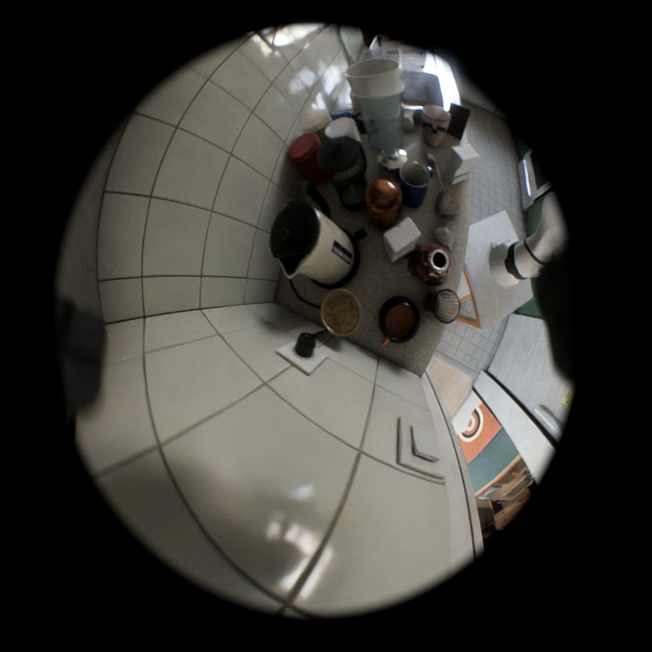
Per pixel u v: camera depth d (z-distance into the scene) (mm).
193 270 250
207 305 316
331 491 80
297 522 51
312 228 205
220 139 141
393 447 129
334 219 393
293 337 336
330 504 69
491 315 285
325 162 198
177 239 189
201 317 268
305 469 96
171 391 102
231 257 331
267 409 146
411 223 217
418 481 83
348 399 200
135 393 67
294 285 502
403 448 119
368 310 387
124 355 83
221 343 221
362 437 144
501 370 476
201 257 257
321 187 393
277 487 74
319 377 231
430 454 99
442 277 224
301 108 210
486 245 256
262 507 55
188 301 263
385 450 125
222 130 128
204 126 93
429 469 88
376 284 366
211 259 282
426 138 162
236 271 363
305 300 487
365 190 252
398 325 341
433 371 974
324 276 321
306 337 251
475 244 285
